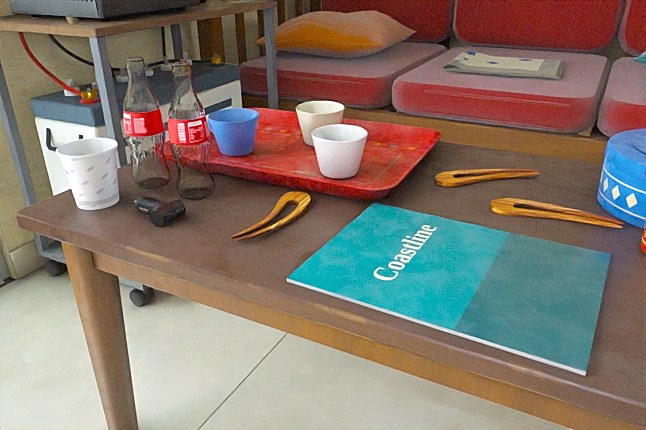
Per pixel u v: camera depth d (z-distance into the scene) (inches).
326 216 26.74
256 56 80.20
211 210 27.52
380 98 58.31
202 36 64.12
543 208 27.02
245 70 64.25
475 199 28.31
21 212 27.59
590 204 27.59
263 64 64.54
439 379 20.90
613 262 22.54
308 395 38.59
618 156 25.65
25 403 38.25
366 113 58.45
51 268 52.75
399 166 32.34
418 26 75.26
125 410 34.03
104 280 29.90
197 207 27.86
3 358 42.51
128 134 28.81
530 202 27.27
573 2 65.49
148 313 47.54
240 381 39.93
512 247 23.46
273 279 21.71
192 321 46.44
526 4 67.94
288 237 24.85
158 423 36.48
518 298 20.07
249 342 43.87
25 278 52.89
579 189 29.29
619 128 48.01
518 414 36.79
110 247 24.73
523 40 69.86
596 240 24.23
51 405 38.05
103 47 38.09
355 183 30.10
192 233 25.32
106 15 39.54
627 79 54.91
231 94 57.90
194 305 48.52
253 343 43.75
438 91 54.21
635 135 27.87
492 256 22.80
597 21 65.15
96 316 30.25
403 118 56.67
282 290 21.01
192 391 39.08
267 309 23.92
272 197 28.86
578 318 18.95
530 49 70.41
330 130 31.74
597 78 56.32
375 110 58.62
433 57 70.43
